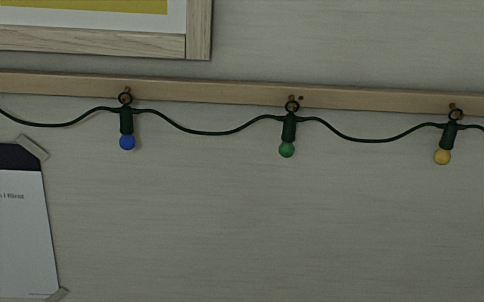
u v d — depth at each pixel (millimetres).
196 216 869
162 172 823
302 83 746
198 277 940
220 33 708
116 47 691
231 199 851
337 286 952
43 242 892
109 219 871
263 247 904
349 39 713
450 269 931
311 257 916
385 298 968
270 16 696
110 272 933
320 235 890
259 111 769
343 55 724
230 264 924
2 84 727
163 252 909
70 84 727
